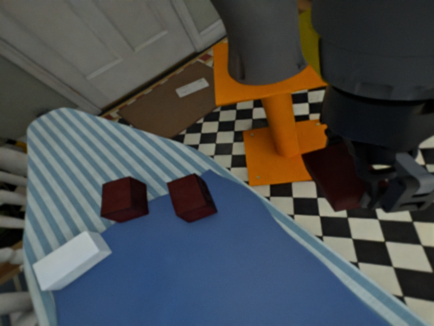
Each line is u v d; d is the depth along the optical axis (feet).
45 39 5.337
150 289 1.354
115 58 6.176
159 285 1.351
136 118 6.297
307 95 5.406
